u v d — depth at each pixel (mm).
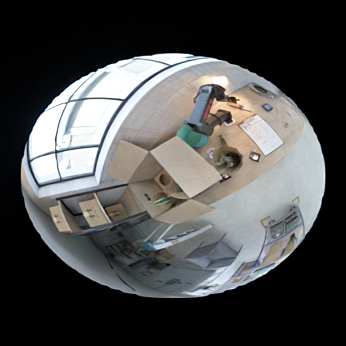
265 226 1018
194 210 581
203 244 1960
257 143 508
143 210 1211
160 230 2773
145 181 951
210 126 390
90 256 968
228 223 1567
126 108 418
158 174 978
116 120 490
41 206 294
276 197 1011
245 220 1367
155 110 481
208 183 498
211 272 1640
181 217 663
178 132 723
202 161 524
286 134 314
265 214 1131
